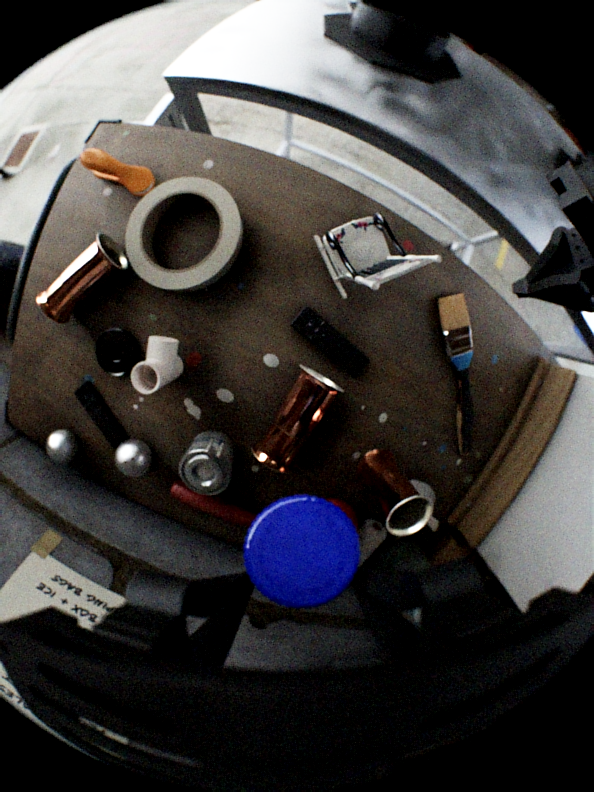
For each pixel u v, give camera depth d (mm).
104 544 239
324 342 250
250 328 255
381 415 277
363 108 173
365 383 269
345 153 902
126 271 239
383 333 255
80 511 258
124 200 217
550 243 108
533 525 202
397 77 150
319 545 102
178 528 318
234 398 274
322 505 110
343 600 303
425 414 277
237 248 221
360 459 292
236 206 202
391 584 74
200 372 267
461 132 169
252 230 230
